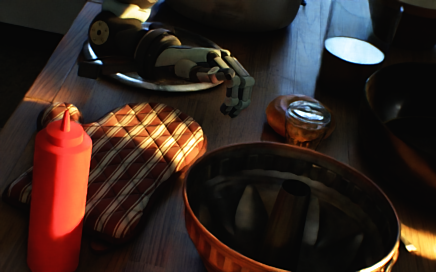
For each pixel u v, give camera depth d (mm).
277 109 1227
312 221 1022
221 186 1002
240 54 1447
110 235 953
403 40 1565
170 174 1073
